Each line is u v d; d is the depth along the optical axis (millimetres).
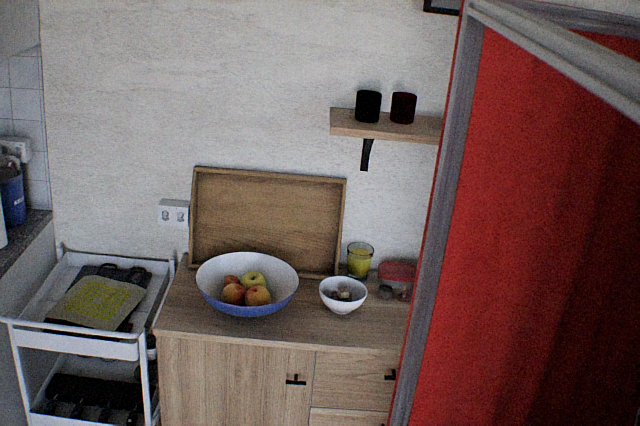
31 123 1820
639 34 866
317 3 1680
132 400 1864
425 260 1028
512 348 1152
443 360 1164
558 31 543
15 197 1779
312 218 1906
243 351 1645
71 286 1864
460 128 936
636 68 417
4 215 1775
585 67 479
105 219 1960
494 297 1116
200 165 1880
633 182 1015
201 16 1697
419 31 1707
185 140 1848
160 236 1981
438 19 1692
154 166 1883
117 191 1919
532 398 1201
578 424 1248
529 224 1046
